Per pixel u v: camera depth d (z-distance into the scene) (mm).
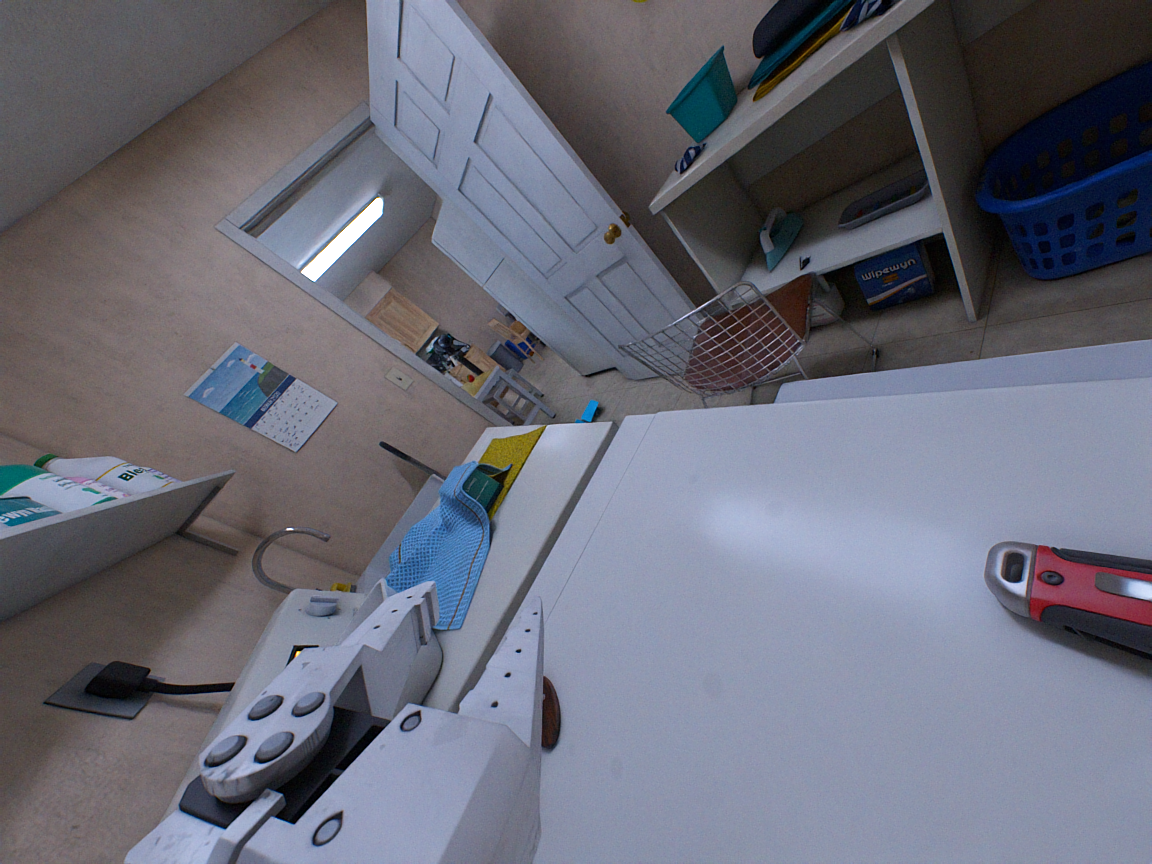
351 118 1642
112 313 1276
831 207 1389
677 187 1192
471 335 5836
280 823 61
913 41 775
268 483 1525
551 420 3417
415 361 1814
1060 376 174
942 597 158
